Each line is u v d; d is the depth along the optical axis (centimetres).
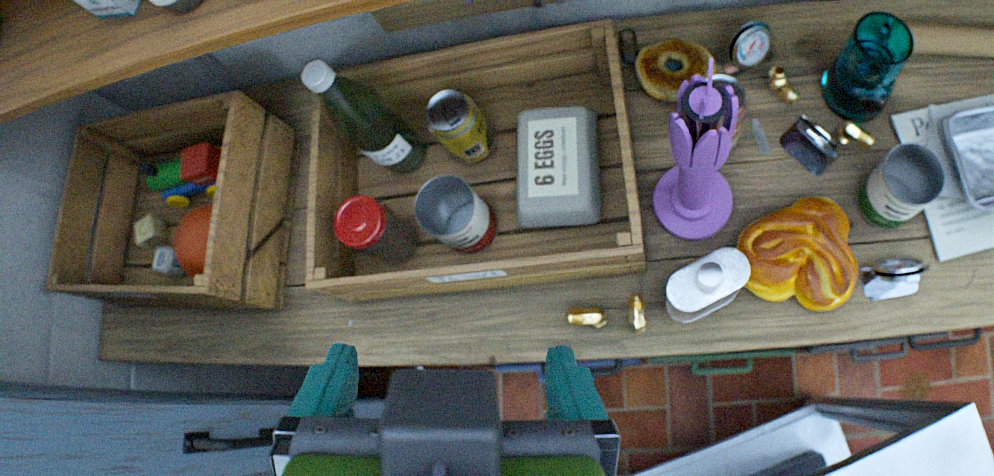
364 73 77.3
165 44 48.2
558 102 82.0
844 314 66.7
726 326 70.3
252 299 79.6
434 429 14.9
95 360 96.6
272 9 45.3
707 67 75.1
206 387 125.6
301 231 89.0
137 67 49.6
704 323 71.0
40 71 53.9
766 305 69.5
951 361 133.5
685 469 132.9
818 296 64.2
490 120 84.0
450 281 71.7
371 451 17.2
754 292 68.8
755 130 74.4
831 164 71.1
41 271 86.9
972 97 67.4
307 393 22.1
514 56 75.7
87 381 94.1
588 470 16.5
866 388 138.6
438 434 14.8
